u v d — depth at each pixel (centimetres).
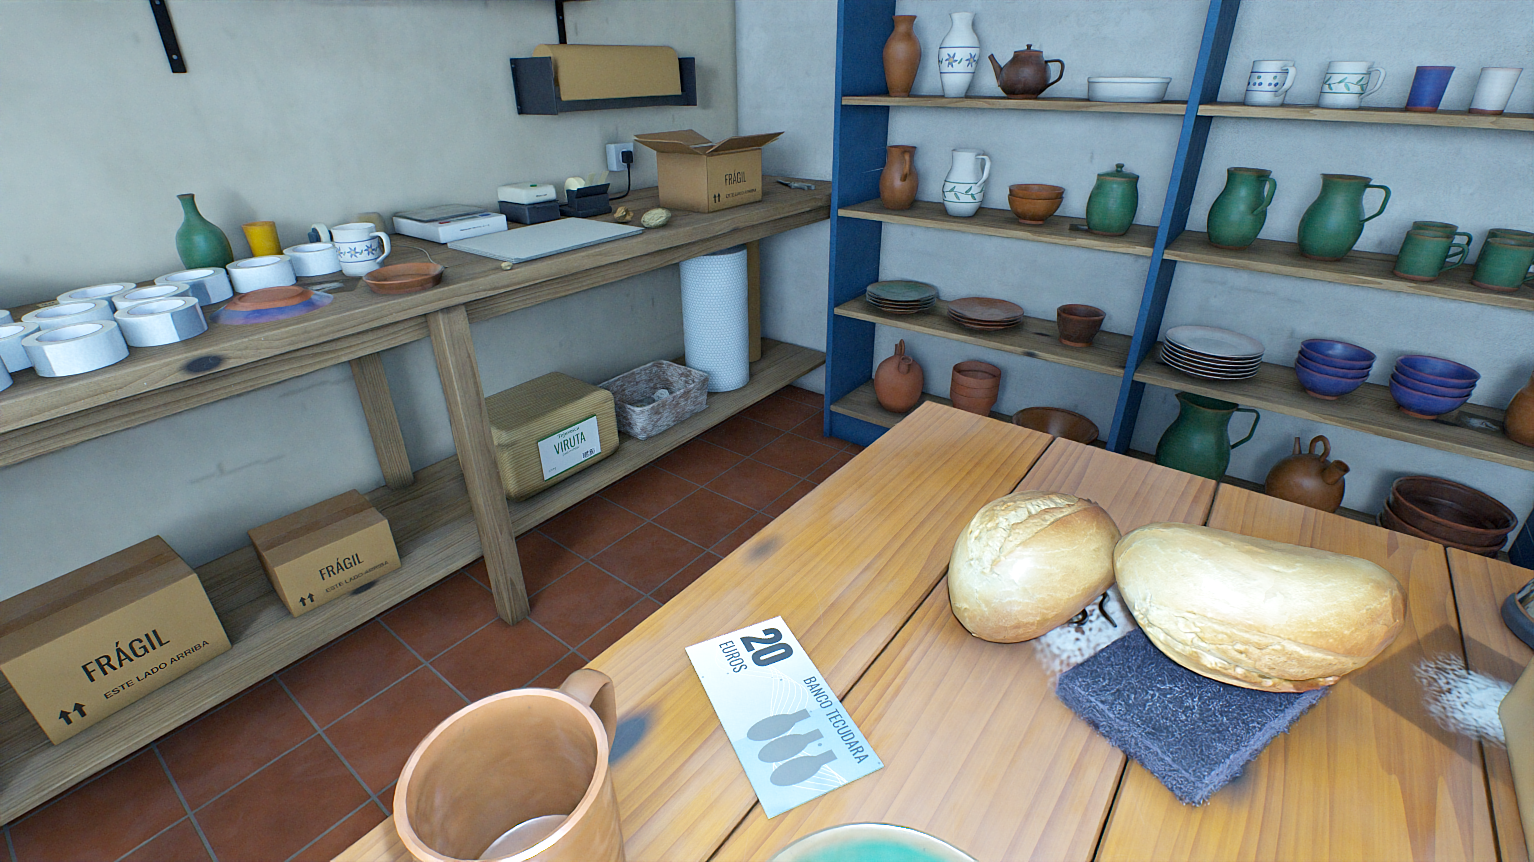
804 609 49.9
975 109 218.8
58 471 140.5
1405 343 173.6
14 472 134.9
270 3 147.7
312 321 116.8
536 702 31.6
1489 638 45.9
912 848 28.8
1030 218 200.9
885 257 258.1
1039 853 33.9
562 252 159.2
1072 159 206.8
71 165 129.8
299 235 165.0
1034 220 201.7
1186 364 186.8
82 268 135.2
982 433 73.6
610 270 178.6
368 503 163.4
